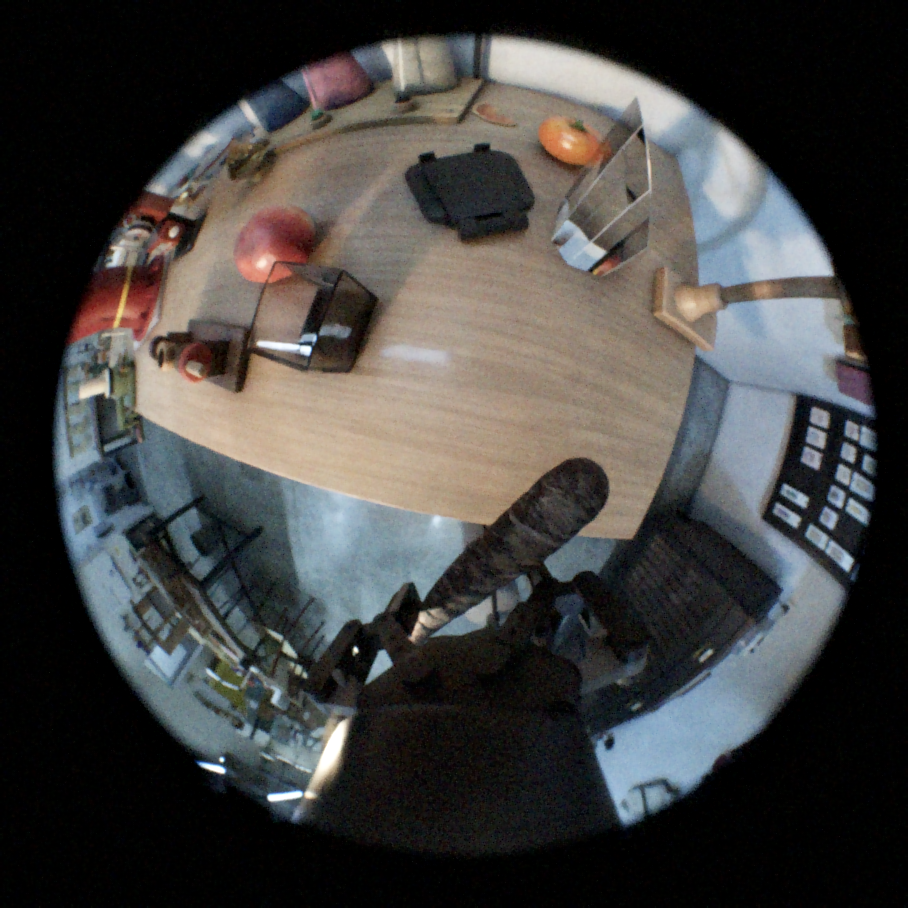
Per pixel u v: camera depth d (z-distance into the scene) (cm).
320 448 24.1
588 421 23.5
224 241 14.7
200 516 131.9
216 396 21.8
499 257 18.8
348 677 6.8
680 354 21.0
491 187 14.5
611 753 61.9
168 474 120.2
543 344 21.3
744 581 46.7
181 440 110.6
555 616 10.0
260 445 24.0
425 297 20.0
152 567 45.6
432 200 15.9
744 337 49.5
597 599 8.0
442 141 13.2
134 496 122.3
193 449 113.0
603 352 21.4
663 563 84.9
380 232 17.6
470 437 23.9
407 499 25.9
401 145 13.1
